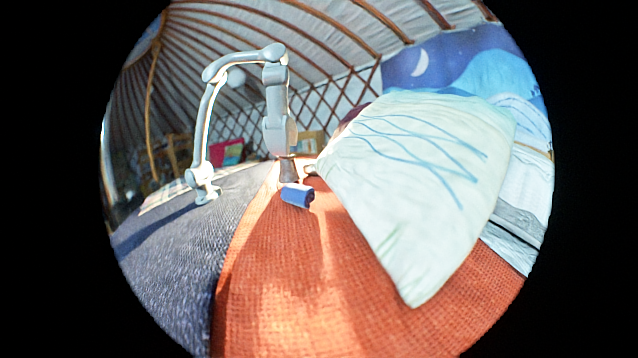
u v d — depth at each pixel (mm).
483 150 107
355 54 1128
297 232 261
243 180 568
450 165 133
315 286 153
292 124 397
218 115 2757
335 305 123
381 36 760
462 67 346
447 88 506
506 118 81
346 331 84
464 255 85
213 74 253
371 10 497
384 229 171
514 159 83
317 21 765
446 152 145
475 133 122
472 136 124
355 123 371
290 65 1562
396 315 90
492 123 103
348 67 1365
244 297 120
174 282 73
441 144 155
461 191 111
